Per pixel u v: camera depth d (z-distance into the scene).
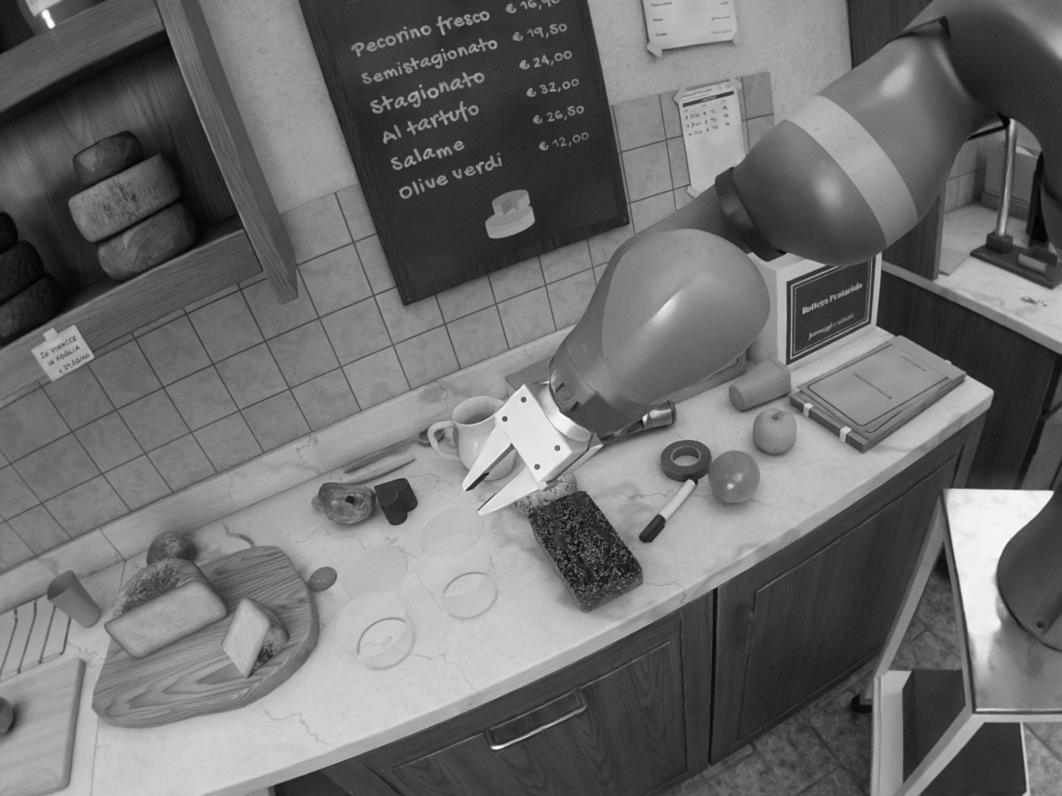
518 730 0.787
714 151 1.105
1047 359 0.956
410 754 0.726
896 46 0.389
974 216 1.400
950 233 1.346
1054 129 0.311
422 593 0.841
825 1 1.020
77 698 0.772
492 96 0.902
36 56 0.470
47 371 0.639
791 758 1.250
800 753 1.252
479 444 0.953
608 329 0.483
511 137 0.948
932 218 1.106
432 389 1.132
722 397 1.037
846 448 0.860
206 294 0.684
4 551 0.950
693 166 1.106
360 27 0.777
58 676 0.803
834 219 0.391
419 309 1.059
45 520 0.960
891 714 1.072
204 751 0.677
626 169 1.064
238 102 0.785
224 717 0.720
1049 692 0.529
